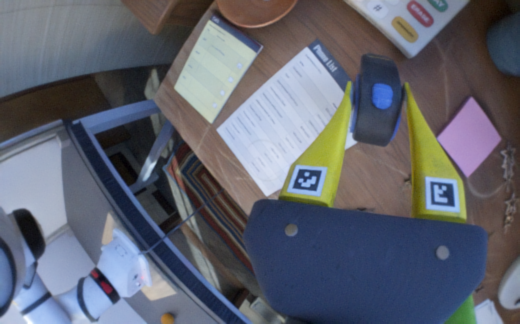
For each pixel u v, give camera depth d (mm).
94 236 780
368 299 65
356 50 234
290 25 256
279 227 98
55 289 832
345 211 91
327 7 224
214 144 391
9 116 947
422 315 53
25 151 428
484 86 164
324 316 68
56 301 383
